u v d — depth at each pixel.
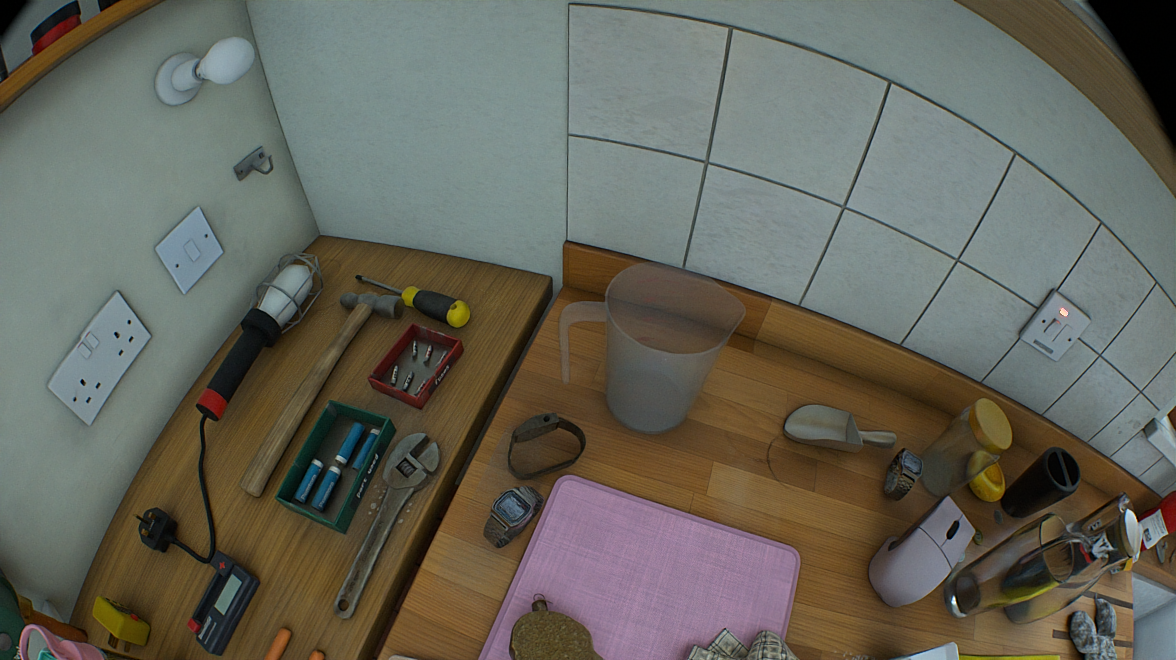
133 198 0.355
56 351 0.313
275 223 0.611
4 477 0.254
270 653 0.363
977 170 0.276
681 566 0.426
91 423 0.386
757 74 0.319
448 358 0.538
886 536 0.434
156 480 0.471
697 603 0.406
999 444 0.350
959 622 0.370
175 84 0.318
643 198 0.483
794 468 0.482
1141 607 0.390
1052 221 0.254
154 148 0.352
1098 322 0.282
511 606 0.408
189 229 0.454
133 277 0.399
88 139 0.255
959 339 0.433
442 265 0.656
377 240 0.695
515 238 0.606
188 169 0.417
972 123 0.247
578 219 0.538
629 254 0.556
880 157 0.327
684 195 0.460
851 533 0.439
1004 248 0.316
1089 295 0.272
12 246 0.211
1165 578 0.300
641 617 0.401
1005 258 0.323
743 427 0.510
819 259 0.455
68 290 0.309
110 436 0.420
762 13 0.272
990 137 0.243
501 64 0.399
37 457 0.305
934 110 0.259
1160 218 0.134
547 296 0.644
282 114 0.515
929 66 0.233
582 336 0.580
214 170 0.459
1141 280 0.199
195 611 0.378
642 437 0.505
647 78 0.363
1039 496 0.369
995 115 0.226
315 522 0.452
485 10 0.347
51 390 0.311
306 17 0.372
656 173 0.450
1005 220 0.293
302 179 0.621
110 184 0.314
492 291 0.624
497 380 0.554
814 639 0.384
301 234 0.676
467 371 0.553
